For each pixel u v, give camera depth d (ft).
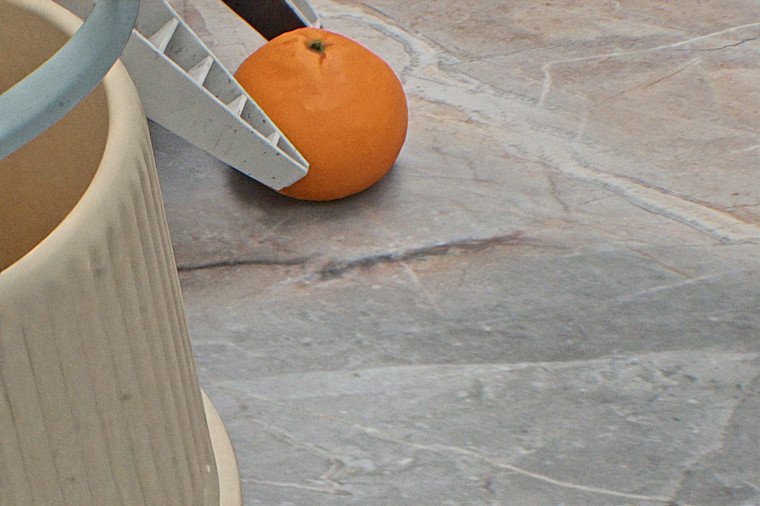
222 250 1.718
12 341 0.992
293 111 1.658
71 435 1.071
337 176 1.686
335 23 1.991
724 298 1.613
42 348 1.014
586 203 1.728
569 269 1.659
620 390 1.539
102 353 1.063
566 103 1.851
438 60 1.924
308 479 1.495
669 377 1.545
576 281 1.646
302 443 1.526
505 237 1.699
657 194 1.730
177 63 1.619
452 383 1.563
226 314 1.651
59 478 1.090
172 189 1.793
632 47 1.920
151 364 1.144
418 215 1.733
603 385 1.545
